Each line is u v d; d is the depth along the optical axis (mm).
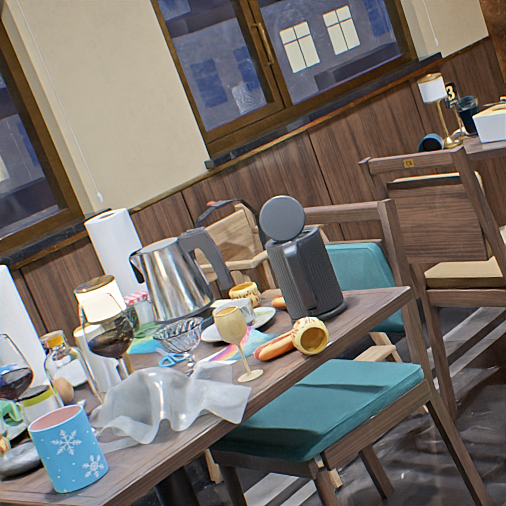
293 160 4294
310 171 4358
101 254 2966
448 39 5053
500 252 3356
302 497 3604
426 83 3916
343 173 4493
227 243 3824
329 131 4446
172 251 2764
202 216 3654
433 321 3711
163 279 2762
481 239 3351
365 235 4570
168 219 3849
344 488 3571
